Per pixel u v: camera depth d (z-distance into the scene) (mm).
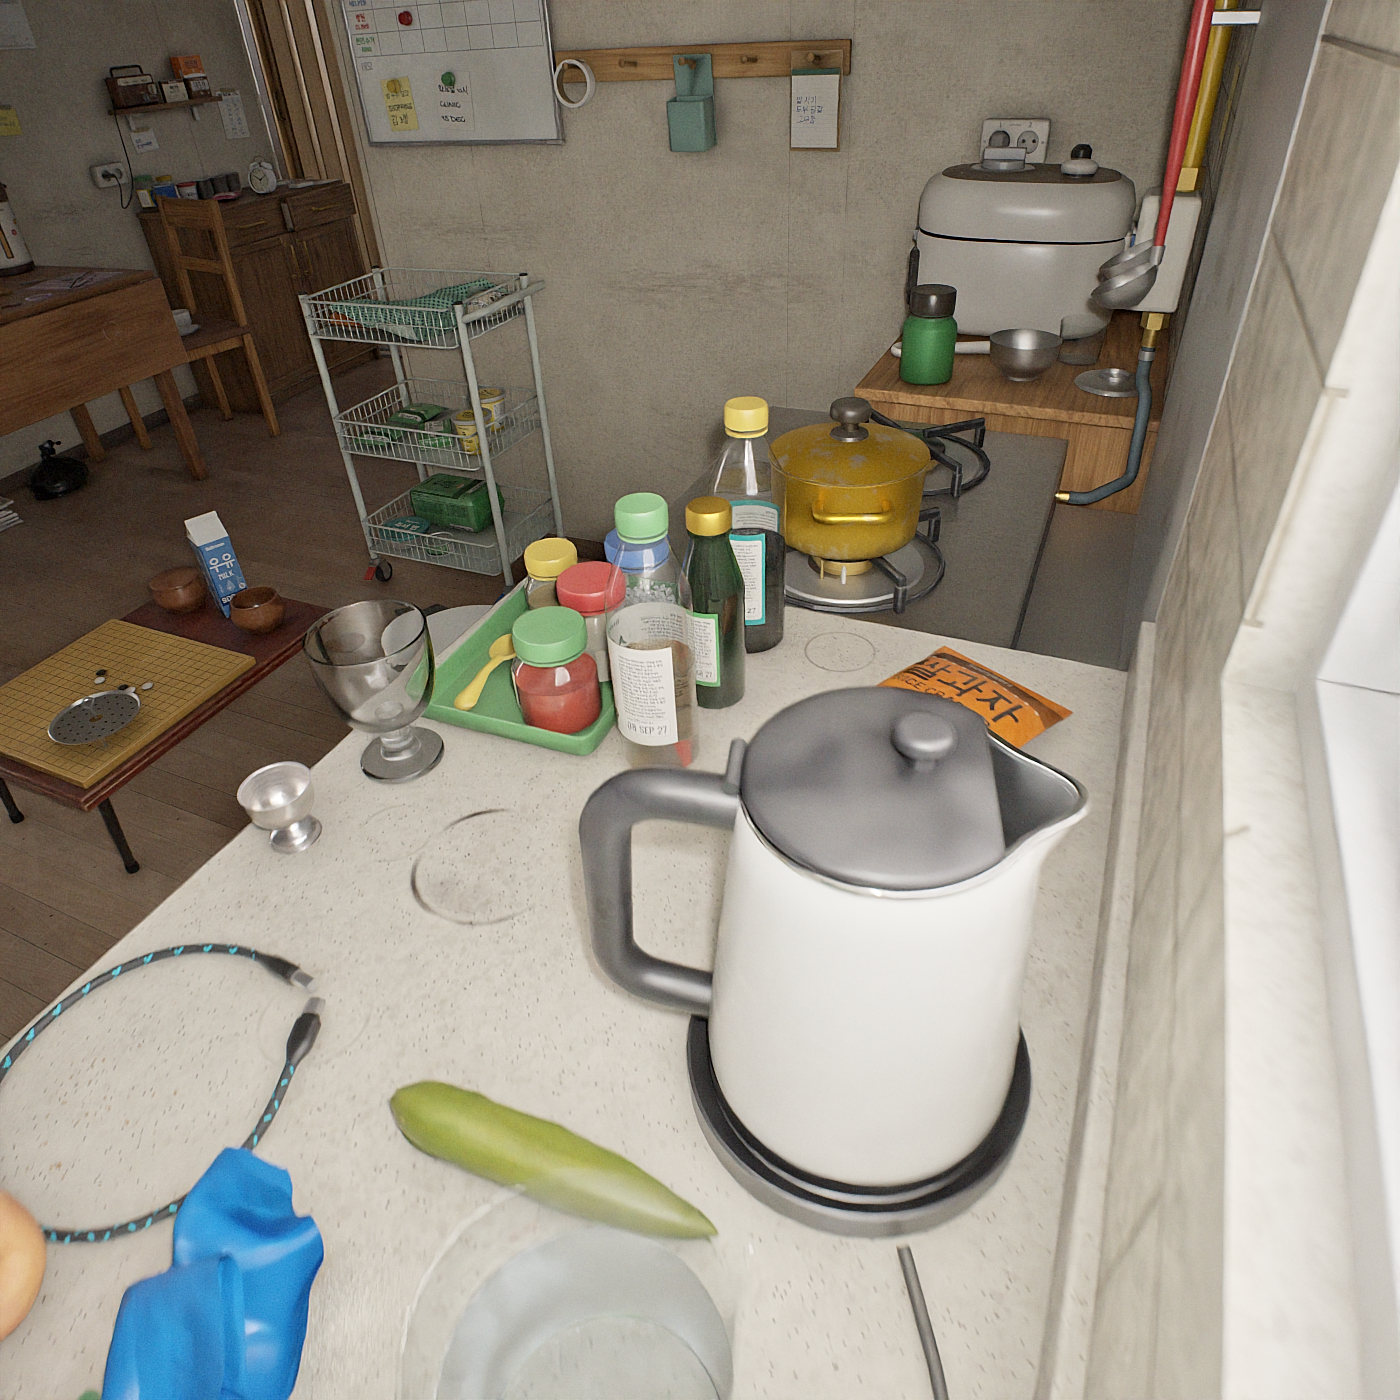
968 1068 388
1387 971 257
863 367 2087
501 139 2115
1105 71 1600
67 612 2644
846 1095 388
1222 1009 281
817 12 1729
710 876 616
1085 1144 412
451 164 2215
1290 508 355
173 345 3084
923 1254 422
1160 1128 323
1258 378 487
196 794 1979
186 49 3627
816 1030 375
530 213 2205
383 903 609
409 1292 419
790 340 2121
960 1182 430
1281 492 367
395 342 2122
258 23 5255
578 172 2099
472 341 2484
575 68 1937
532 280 2305
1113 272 1007
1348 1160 233
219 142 3856
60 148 3283
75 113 3301
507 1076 505
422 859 640
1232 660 399
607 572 768
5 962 1633
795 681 786
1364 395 323
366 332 2212
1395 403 320
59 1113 496
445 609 1732
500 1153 436
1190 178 1087
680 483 2468
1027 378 1385
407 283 2463
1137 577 1044
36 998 1567
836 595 963
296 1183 462
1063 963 547
